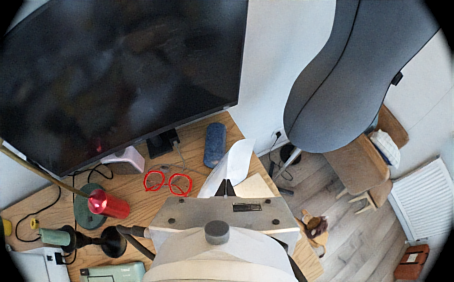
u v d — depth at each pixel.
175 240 0.077
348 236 0.946
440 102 0.463
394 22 0.117
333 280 0.773
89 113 0.213
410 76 0.642
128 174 0.451
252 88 0.616
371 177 0.712
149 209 0.401
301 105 0.338
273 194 0.409
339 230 0.981
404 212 0.829
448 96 0.389
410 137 0.777
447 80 0.364
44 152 0.200
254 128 0.899
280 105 0.826
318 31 0.491
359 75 0.229
